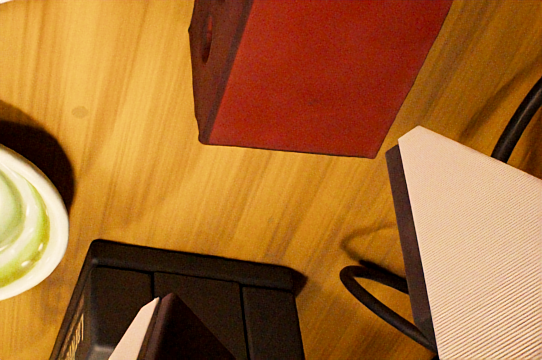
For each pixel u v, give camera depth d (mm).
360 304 402
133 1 265
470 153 74
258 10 208
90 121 300
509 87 309
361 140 247
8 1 259
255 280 361
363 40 219
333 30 215
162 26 273
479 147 331
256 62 220
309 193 340
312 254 369
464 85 306
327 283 386
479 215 64
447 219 67
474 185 69
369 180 338
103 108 296
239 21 211
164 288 342
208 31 251
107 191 327
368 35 218
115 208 334
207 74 239
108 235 346
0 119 294
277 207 344
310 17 211
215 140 240
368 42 219
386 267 382
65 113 295
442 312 57
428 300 61
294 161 326
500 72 303
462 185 70
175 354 89
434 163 78
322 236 361
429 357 447
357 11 212
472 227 64
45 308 378
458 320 55
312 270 378
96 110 296
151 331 92
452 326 55
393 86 232
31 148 306
